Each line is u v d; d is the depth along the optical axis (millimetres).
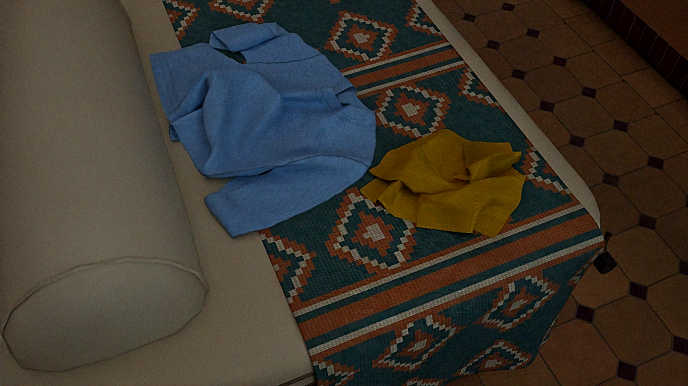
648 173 1717
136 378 625
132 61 838
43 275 580
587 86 1924
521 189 750
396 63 904
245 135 799
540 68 1974
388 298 673
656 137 1797
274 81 871
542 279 717
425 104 854
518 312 756
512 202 736
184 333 654
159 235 636
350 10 978
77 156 661
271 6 985
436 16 972
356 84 878
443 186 741
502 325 772
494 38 2061
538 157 796
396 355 697
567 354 1403
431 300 679
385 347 674
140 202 652
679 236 1593
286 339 650
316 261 705
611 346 1414
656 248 1572
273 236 725
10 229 632
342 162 769
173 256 634
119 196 642
